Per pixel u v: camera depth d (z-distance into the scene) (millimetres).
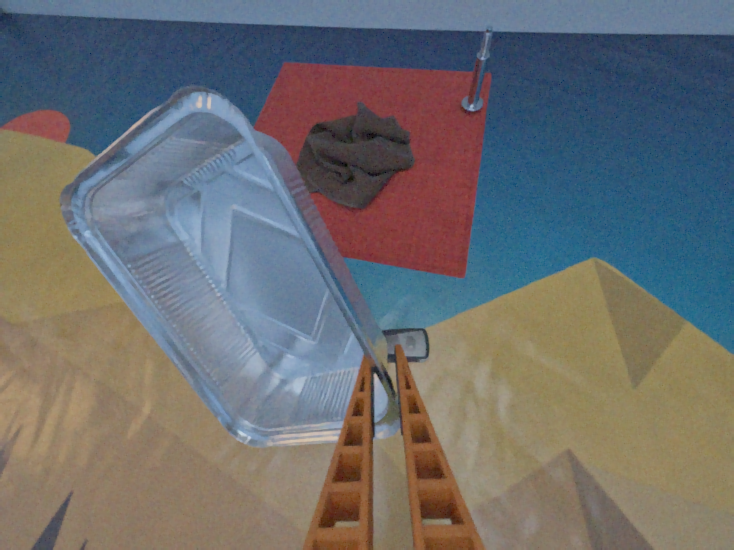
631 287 362
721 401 311
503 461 310
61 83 635
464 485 305
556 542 282
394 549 292
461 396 336
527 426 319
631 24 511
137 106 584
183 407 362
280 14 619
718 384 317
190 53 632
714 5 471
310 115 527
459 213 422
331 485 125
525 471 305
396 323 374
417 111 504
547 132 462
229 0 618
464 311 371
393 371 353
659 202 400
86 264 455
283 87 562
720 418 306
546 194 422
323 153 440
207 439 346
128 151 165
